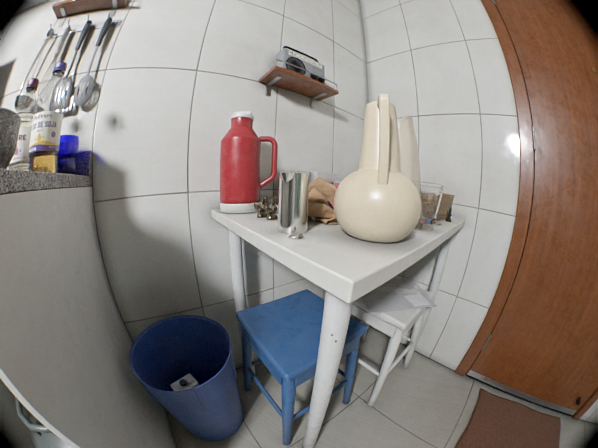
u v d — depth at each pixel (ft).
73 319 0.594
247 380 2.096
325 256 0.732
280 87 2.025
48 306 0.393
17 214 0.241
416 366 2.474
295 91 2.139
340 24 2.255
